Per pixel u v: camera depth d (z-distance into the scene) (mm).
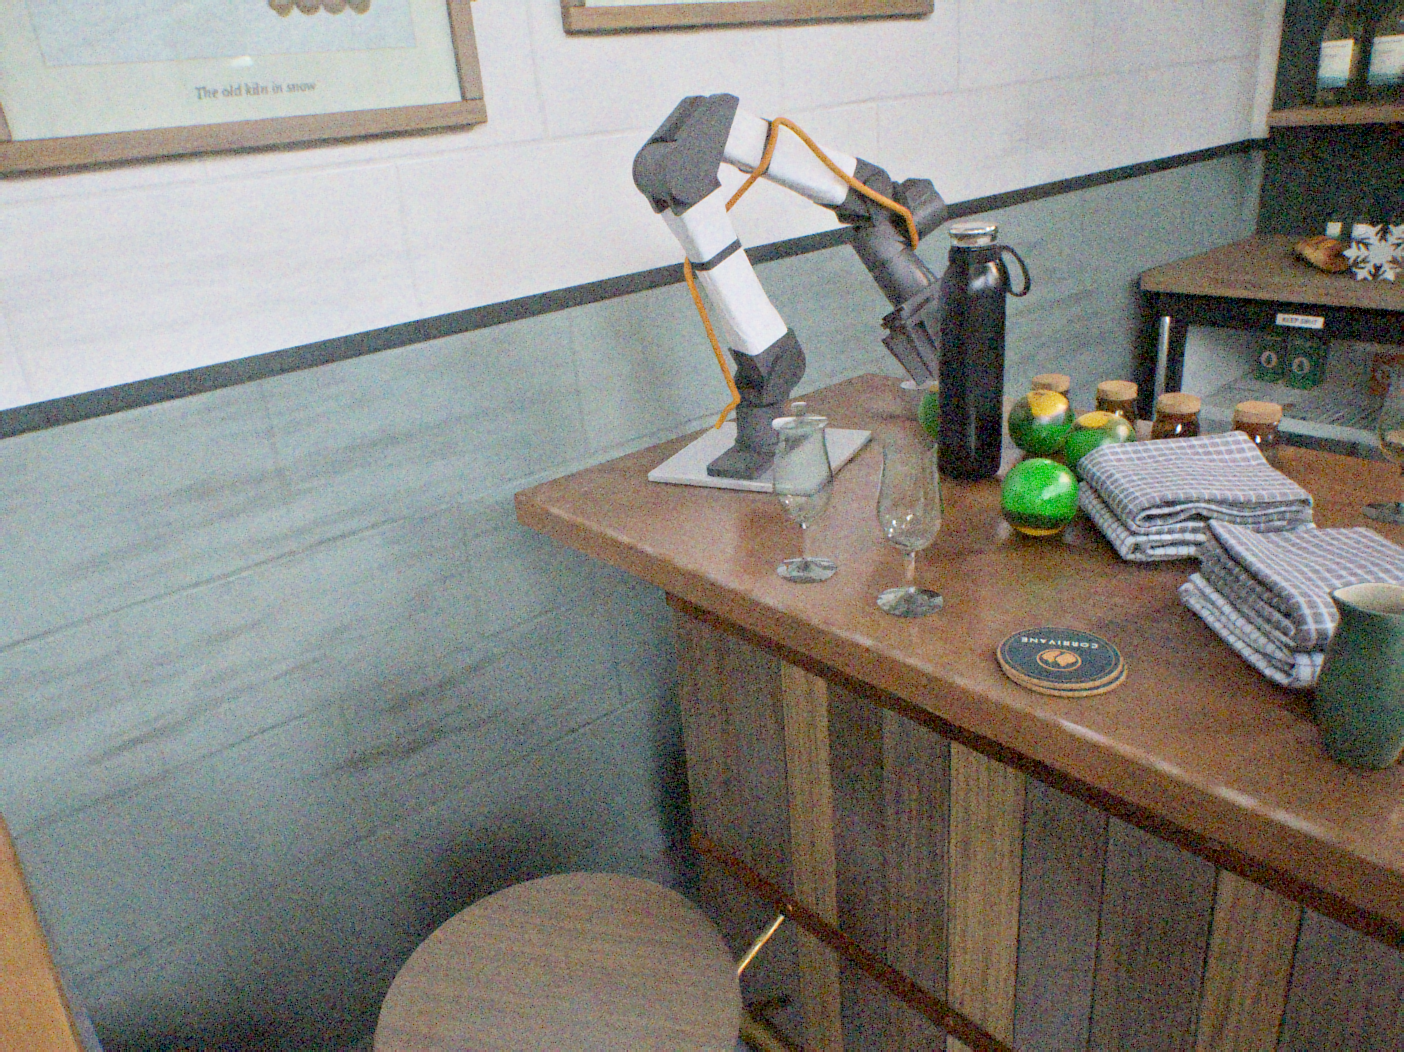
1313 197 2595
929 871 1245
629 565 1155
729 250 1206
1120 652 840
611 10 1395
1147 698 777
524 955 961
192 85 1113
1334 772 681
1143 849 993
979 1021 1265
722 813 1578
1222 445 1048
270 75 1159
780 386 1277
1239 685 782
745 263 1222
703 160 1136
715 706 1498
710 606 1059
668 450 1418
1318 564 803
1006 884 1154
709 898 1696
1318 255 2237
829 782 1343
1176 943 998
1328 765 688
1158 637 856
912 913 1296
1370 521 1020
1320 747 706
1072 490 1023
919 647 876
